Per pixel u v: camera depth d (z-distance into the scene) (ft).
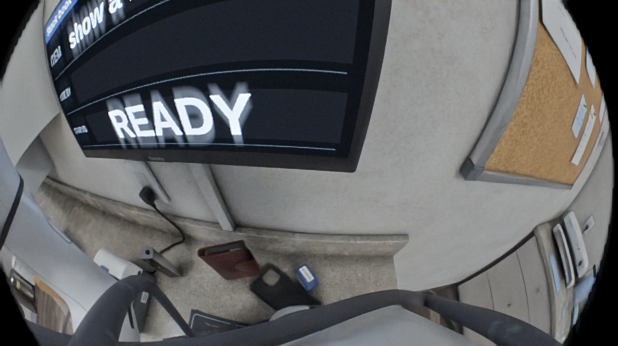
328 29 0.281
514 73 0.344
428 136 0.679
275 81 0.364
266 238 1.263
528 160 0.597
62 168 1.128
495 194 0.898
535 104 0.374
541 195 0.864
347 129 0.435
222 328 0.886
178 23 0.260
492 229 1.275
